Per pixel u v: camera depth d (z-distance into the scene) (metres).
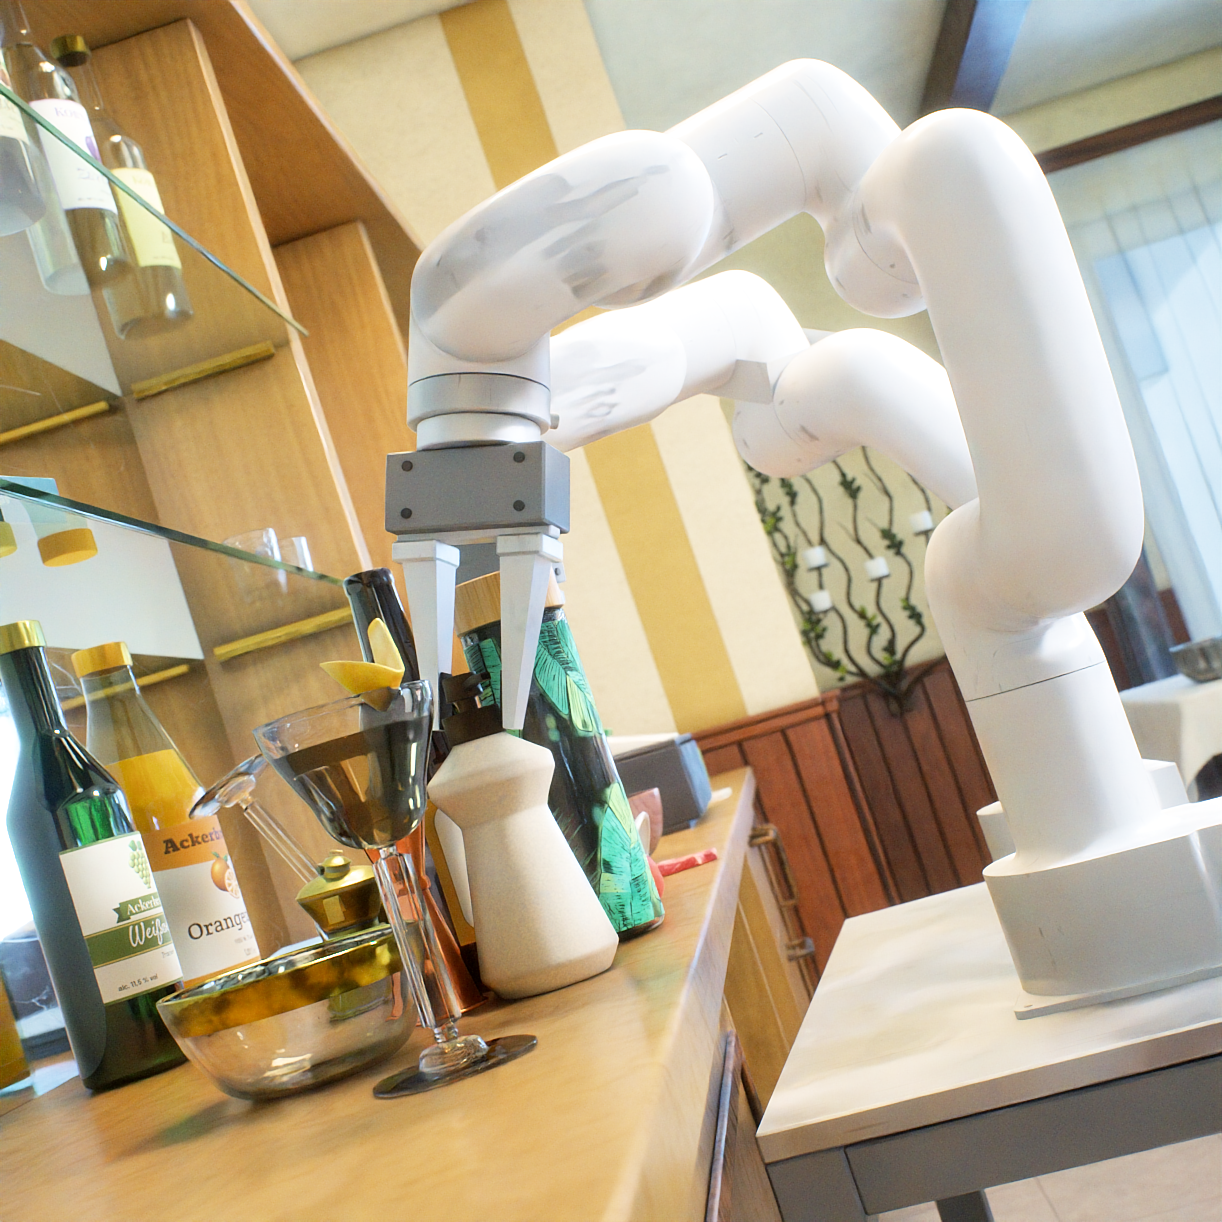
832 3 4.135
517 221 0.834
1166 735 3.908
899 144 0.841
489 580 0.966
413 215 3.542
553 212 0.837
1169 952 0.849
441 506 0.881
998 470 0.808
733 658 3.429
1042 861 0.892
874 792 5.342
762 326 1.191
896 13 4.320
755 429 1.199
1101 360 0.819
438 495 0.883
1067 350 0.808
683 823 1.849
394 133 3.555
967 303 0.811
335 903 0.940
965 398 0.815
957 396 0.820
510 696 0.868
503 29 3.546
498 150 3.532
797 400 1.142
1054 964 0.878
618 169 0.844
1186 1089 0.764
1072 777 0.884
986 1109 0.781
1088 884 0.861
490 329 0.836
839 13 4.210
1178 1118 0.764
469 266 0.827
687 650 3.439
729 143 0.902
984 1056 0.819
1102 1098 0.771
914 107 5.096
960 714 5.330
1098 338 0.823
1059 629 0.907
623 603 3.456
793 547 5.426
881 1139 0.793
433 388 0.873
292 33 3.463
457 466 0.881
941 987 1.020
